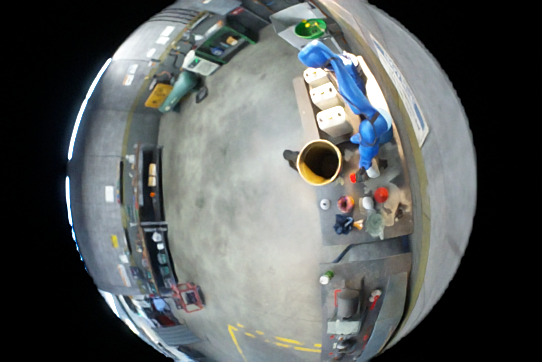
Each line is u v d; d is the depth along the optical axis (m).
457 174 0.128
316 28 1.058
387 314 0.453
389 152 0.934
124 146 4.154
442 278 0.126
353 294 0.881
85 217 2.476
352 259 1.578
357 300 0.863
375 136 0.501
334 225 1.111
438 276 0.161
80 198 2.382
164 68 3.195
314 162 1.149
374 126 0.493
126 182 4.127
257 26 2.655
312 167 1.139
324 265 1.145
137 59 2.320
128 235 3.828
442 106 0.122
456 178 0.134
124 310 7.084
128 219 3.782
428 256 0.325
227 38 2.886
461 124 0.073
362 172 0.744
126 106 3.920
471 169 0.067
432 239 0.305
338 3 0.268
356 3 0.134
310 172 1.112
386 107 0.928
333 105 1.051
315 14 1.117
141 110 4.535
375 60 0.513
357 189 1.055
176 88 3.418
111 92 2.804
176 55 2.920
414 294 0.398
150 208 4.683
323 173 1.181
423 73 0.133
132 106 4.088
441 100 0.116
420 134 0.316
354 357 0.729
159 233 4.444
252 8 2.047
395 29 0.104
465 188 0.096
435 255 0.243
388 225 0.918
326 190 1.176
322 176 1.149
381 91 0.929
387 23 0.111
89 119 2.649
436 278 0.176
